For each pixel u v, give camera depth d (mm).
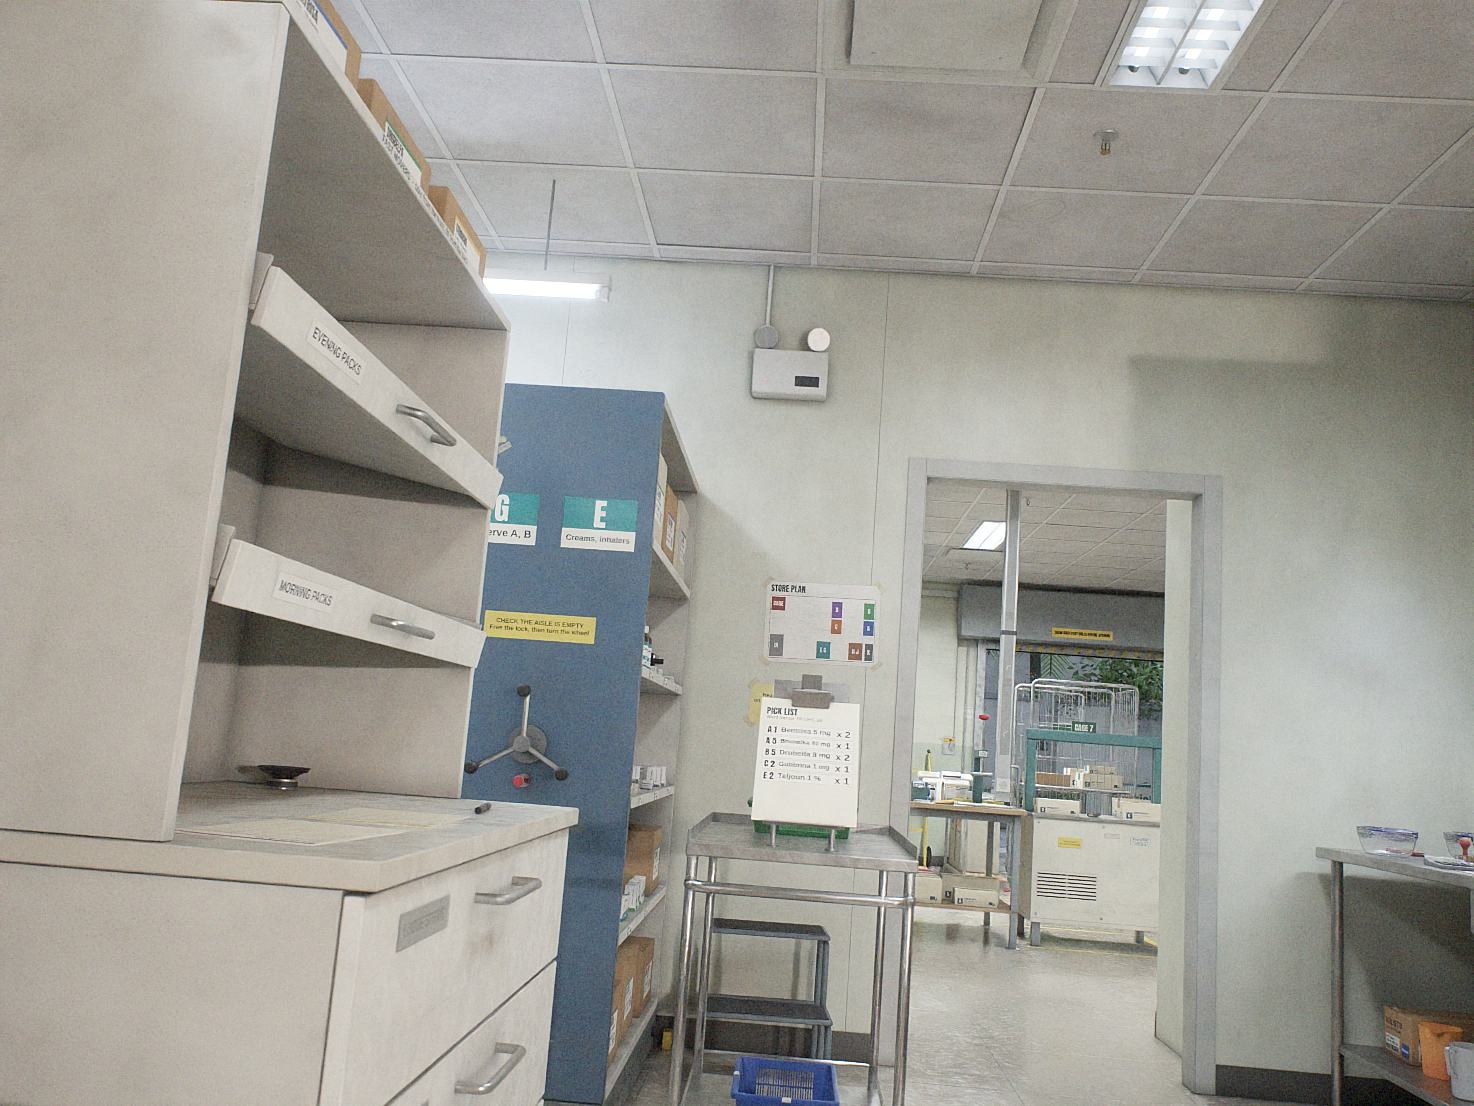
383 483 1992
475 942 1374
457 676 1937
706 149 3764
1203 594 4354
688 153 3798
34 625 1052
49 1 1147
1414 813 4208
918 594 4402
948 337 4553
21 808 1028
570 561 3232
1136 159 3628
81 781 1029
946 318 4565
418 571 1966
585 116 3618
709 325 4604
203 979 999
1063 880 7233
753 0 2994
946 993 5526
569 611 3211
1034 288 4567
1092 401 4489
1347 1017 4115
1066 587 12264
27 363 1091
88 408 1081
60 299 1099
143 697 1038
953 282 4585
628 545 3231
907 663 4365
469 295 1875
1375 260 4195
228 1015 993
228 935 1003
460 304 1918
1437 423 4416
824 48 3164
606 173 3975
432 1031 1226
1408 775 4229
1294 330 4495
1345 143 3451
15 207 1115
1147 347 4511
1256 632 4330
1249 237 4091
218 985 997
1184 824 4757
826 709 2576
